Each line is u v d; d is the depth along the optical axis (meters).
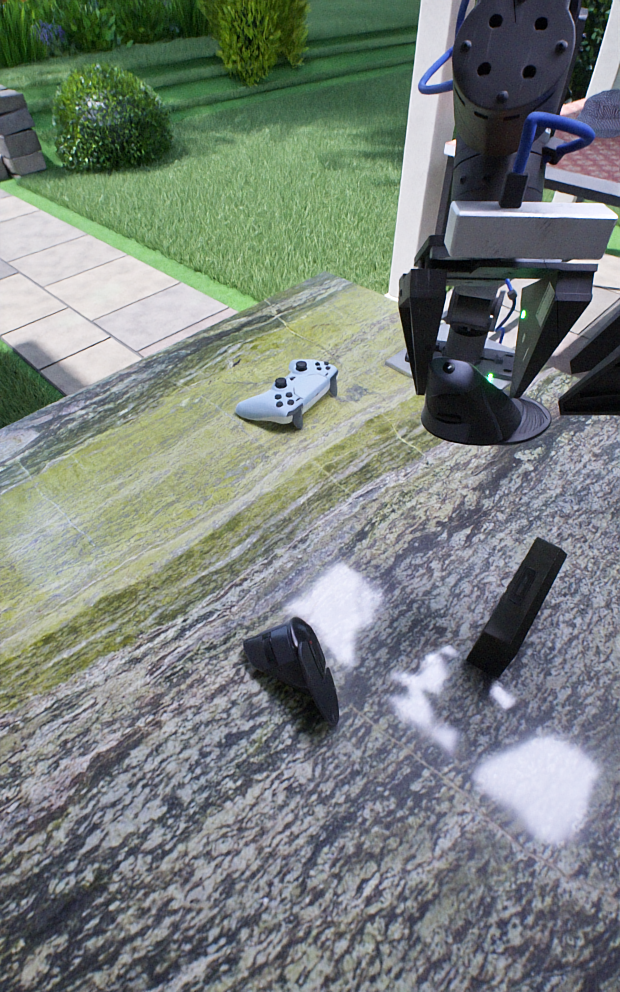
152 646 0.533
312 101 5.873
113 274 2.906
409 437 0.743
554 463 0.703
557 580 0.578
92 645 0.535
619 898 0.385
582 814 0.424
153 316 2.561
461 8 0.397
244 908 0.387
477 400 0.383
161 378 0.855
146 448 0.739
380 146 4.547
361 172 3.992
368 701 0.491
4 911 0.386
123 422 0.779
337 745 0.465
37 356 2.342
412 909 0.385
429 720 0.478
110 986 0.356
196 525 0.641
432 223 1.923
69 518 0.653
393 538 0.622
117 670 0.516
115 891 0.395
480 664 0.496
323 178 3.928
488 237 0.279
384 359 0.879
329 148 4.493
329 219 3.377
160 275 2.880
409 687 0.500
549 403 0.791
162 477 0.699
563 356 2.257
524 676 0.504
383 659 0.519
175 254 3.003
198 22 6.376
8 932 0.377
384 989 0.354
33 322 2.568
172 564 0.602
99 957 0.367
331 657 0.522
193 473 0.702
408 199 1.855
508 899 0.387
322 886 0.395
